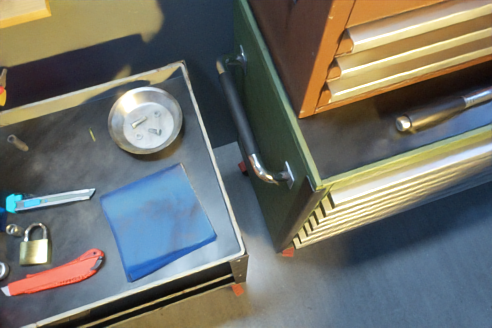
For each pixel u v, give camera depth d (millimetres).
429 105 658
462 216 1607
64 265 688
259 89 823
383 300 1491
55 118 803
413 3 470
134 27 892
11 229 709
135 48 956
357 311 1476
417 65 600
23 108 767
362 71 537
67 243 719
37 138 787
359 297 1493
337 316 1468
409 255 1550
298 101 642
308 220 914
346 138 668
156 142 777
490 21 556
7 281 695
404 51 536
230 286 1496
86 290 693
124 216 731
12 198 732
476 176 1041
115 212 729
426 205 1619
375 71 595
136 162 775
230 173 1647
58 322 991
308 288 1500
